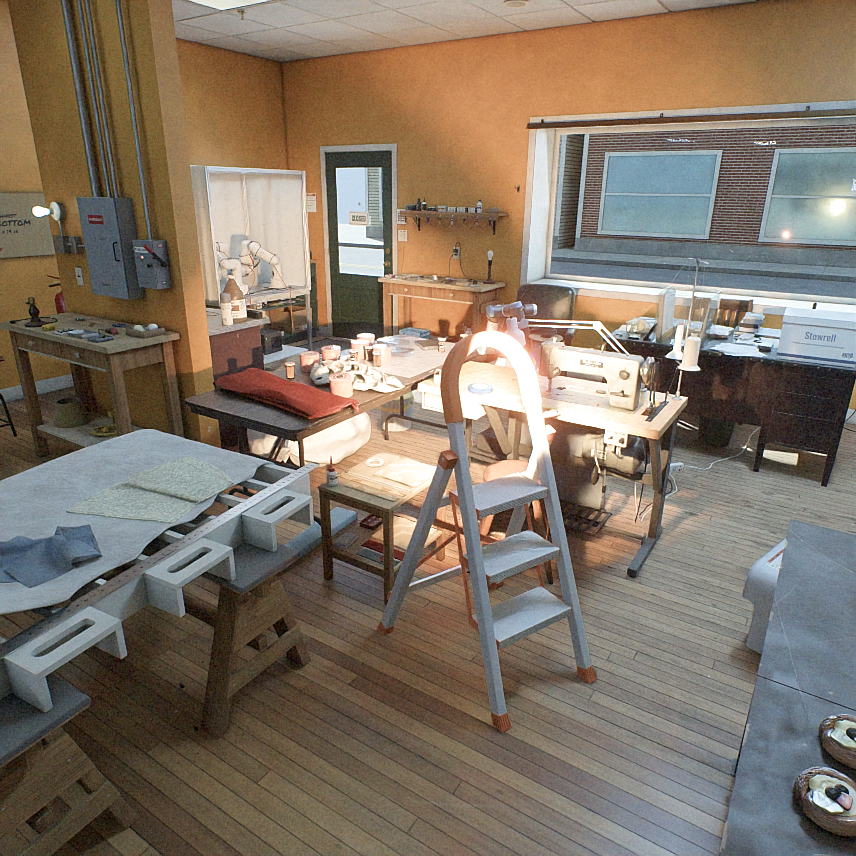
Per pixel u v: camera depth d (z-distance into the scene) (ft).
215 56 20.617
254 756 6.613
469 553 6.941
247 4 15.800
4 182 16.253
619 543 10.706
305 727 6.975
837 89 14.696
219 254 16.894
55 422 13.571
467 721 7.080
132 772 6.416
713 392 13.530
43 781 4.963
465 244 21.007
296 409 9.407
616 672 7.829
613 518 11.526
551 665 7.931
